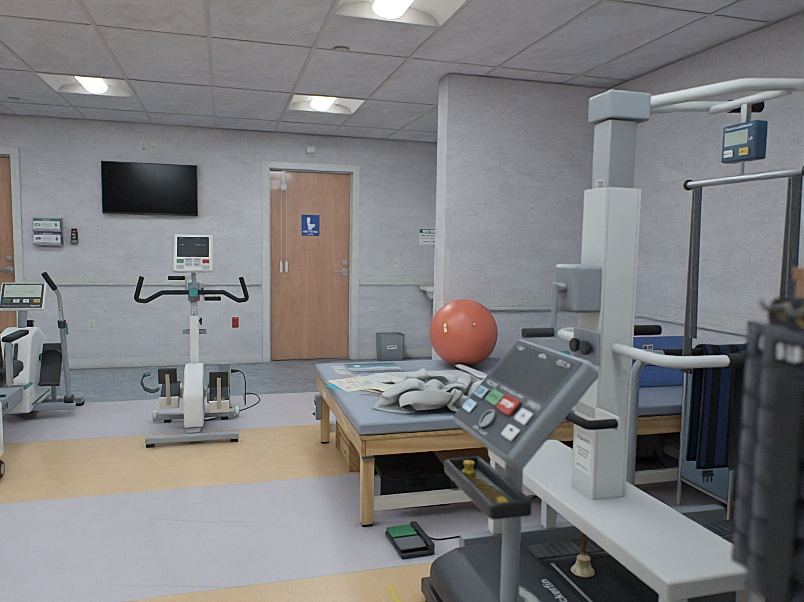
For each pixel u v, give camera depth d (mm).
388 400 3059
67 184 6274
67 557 2628
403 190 7226
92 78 4730
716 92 1831
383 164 7133
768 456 785
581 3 3069
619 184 1880
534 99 4534
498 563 2199
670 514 1847
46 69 4447
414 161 7229
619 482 1961
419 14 3372
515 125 4513
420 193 7284
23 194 6176
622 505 1905
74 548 2706
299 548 2742
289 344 7117
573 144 4653
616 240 1877
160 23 3460
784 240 1896
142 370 6427
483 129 4449
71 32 3640
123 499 3226
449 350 4027
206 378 6107
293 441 4219
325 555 2685
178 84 4787
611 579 2178
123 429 4416
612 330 1902
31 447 4001
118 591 2381
